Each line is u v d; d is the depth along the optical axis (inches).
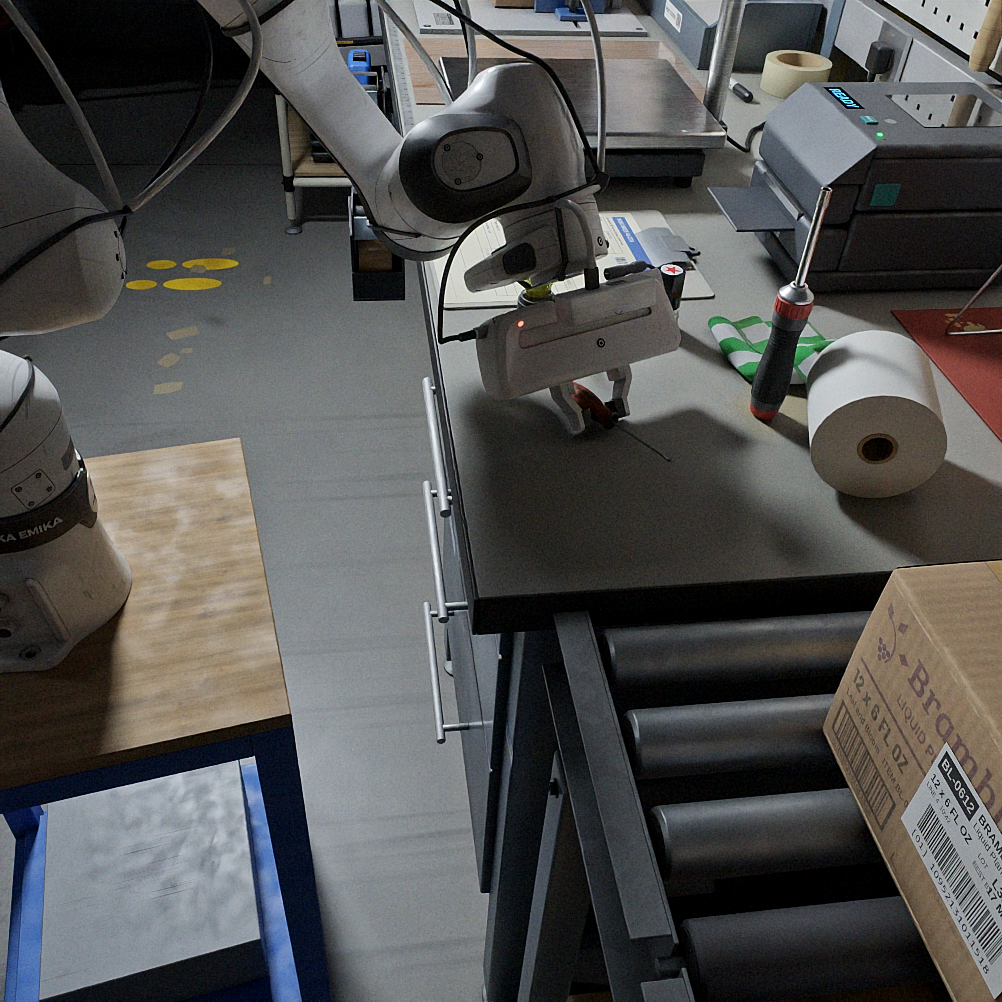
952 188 41.77
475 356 39.22
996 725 19.14
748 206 45.40
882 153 40.24
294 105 34.53
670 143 50.14
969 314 43.64
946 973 21.31
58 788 30.82
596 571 30.30
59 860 48.08
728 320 41.37
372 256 54.76
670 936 22.48
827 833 24.34
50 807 50.19
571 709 29.89
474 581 29.69
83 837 49.04
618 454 34.85
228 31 31.38
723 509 32.86
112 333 102.28
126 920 46.03
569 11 74.66
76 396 93.62
